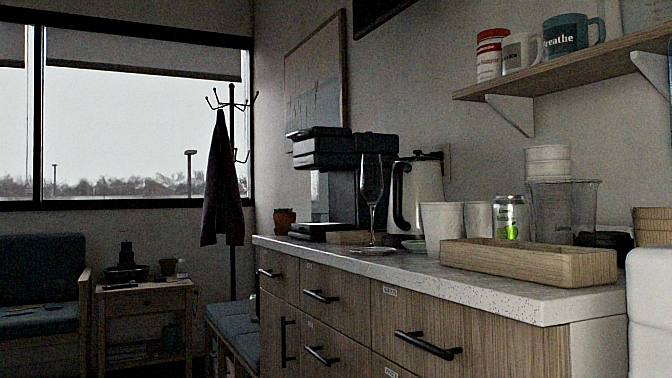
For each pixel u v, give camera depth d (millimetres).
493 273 732
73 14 2938
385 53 1768
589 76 948
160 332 3093
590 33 1012
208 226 3000
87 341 2818
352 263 980
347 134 1420
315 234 1367
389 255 1017
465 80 1369
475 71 1331
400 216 1111
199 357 3177
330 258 1079
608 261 644
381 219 1454
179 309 2698
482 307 637
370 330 965
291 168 2688
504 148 1233
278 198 2895
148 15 3120
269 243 1494
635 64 794
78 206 2916
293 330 1370
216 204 3026
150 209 3097
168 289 2649
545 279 644
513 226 885
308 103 2388
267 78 3103
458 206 939
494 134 1265
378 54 1814
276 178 2931
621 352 603
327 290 1155
